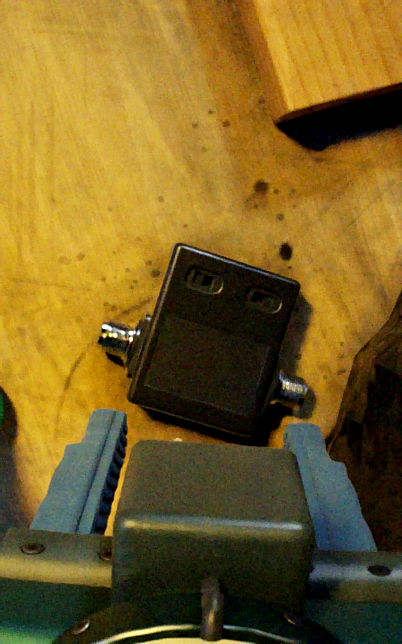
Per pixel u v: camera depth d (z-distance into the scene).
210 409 0.377
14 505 0.399
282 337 0.378
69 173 0.382
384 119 0.402
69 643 0.120
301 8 0.351
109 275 0.392
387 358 0.351
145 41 0.379
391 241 0.411
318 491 0.219
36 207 0.382
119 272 0.392
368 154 0.403
